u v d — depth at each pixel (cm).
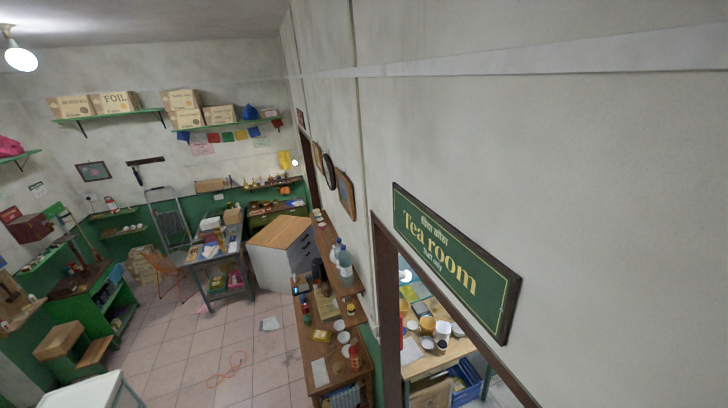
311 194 375.8
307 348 209.4
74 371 273.3
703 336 25.1
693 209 23.9
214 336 315.2
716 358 24.6
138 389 267.2
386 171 90.4
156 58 326.2
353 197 142.3
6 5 153.6
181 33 277.6
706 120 22.1
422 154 65.8
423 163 66.2
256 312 342.3
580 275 34.9
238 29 282.6
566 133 32.7
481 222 50.7
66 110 298.7
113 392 183.2
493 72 39.2
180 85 343.0
